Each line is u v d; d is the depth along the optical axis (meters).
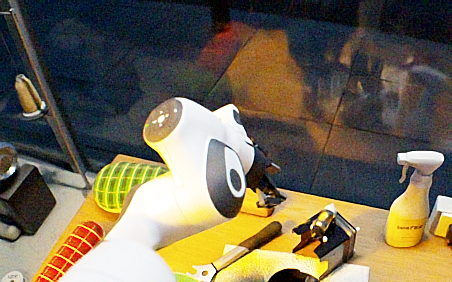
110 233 0.460
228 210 0.532
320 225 0.871
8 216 1.007
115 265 0.311
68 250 0.816
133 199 0.532
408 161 0.824
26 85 0.884
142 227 0.514
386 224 0.999
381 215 1.077
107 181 0.935
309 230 0.900
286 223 1.025
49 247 1.020
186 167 0.510
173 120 0.506
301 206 1.067
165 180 0.529
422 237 1.044
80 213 0.956
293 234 1.005
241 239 0.977
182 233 0.539
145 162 1.102
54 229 1.062
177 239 0.552
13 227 0.992
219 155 0.535
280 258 0.954
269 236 0.966
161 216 0.519
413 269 0.977
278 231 0.977
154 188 0.528
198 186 0.509
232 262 0.930
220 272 0.908
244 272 0.917
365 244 1.011
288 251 0.971
